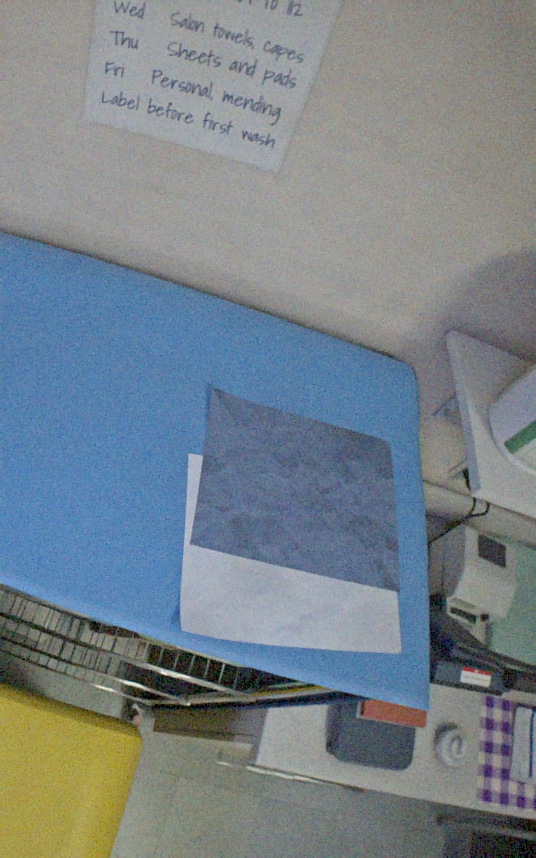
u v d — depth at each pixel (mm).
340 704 727
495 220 507
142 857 1196
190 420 626
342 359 673
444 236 561
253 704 779
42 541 533
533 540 875
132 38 556
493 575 757
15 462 589
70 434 612
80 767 416
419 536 524
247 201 666
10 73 655
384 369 665
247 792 1300
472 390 580
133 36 553
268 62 511
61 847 369
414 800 1210
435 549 897
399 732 679
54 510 555
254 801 1280
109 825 393
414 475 575
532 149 425
